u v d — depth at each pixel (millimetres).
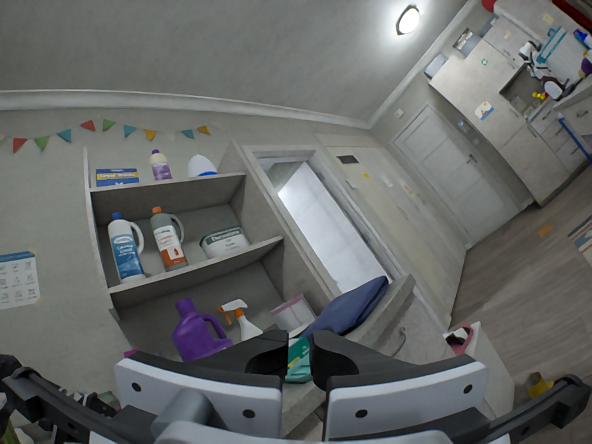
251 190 1116
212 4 1170
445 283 1890
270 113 2254
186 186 939
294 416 236
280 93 2167
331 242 2127
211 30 1314
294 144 2120
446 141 2969
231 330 819
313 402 264
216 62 1536
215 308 854
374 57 2433
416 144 3293
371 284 614
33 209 630
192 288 862
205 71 1546
